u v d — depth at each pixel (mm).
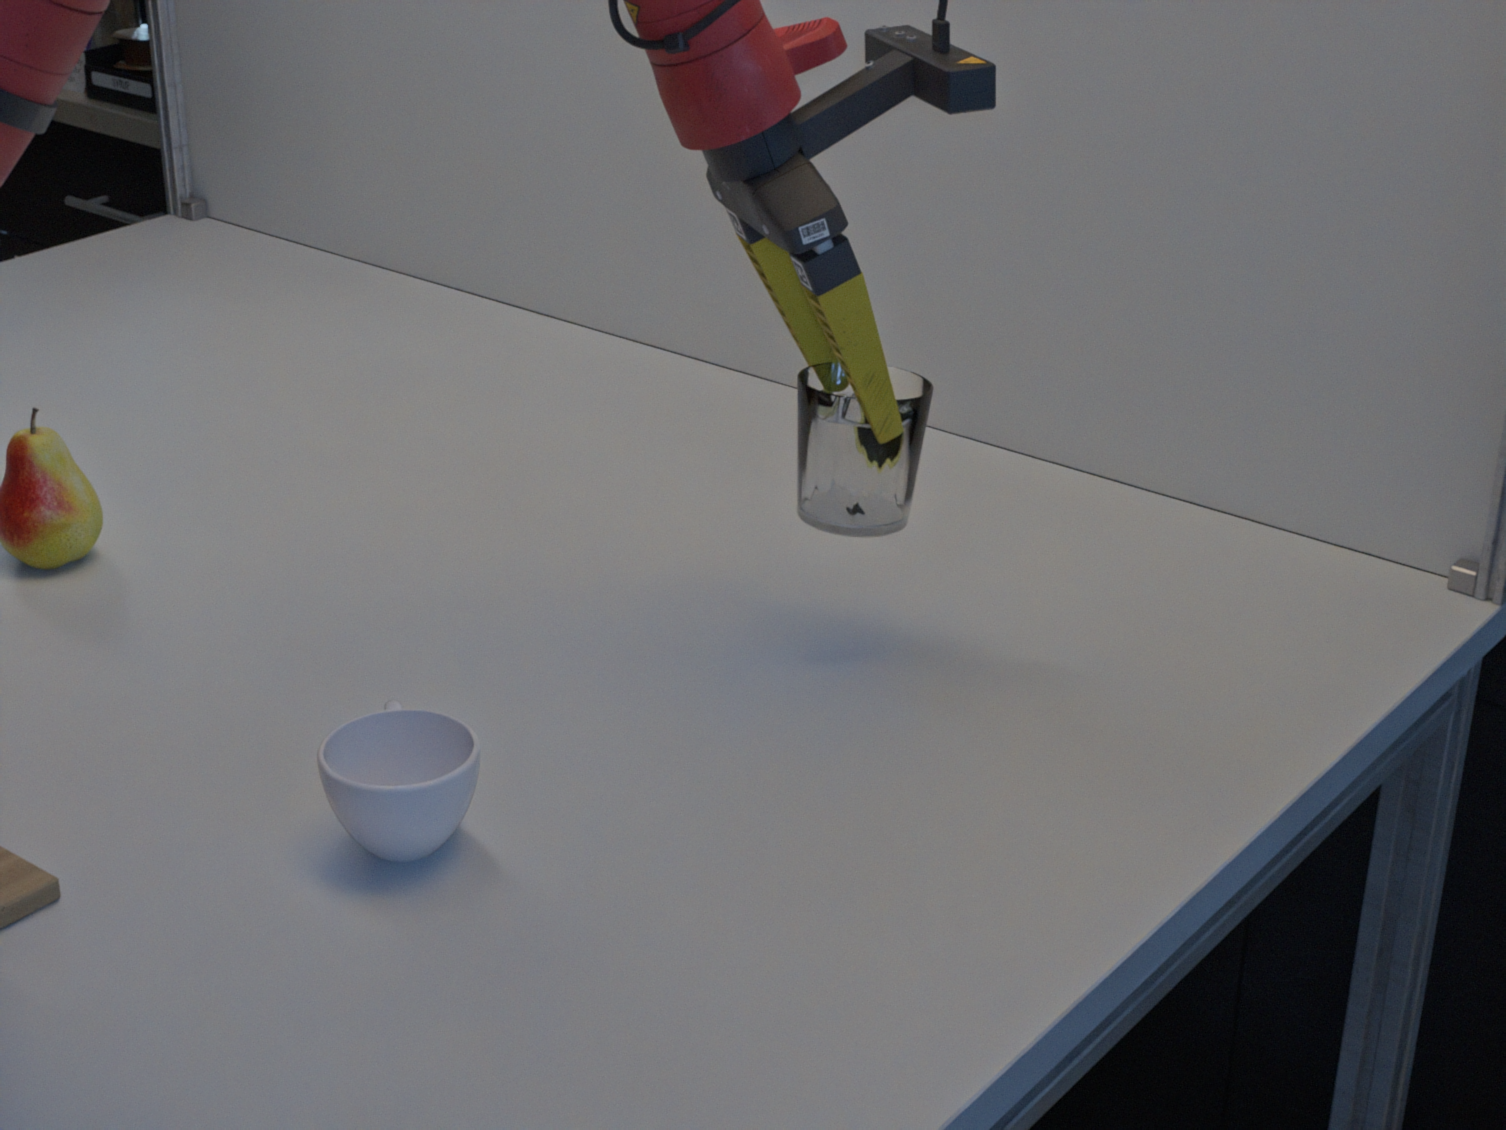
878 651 1465
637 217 1921
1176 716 1394
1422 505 1567
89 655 1446
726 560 1583
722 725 1377
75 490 1536
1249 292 1592
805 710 1395
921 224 1744
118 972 1146
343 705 1393
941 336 1769
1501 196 1459
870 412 1347
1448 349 1517
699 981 1145
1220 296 1608
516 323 2009
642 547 1600
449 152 2033
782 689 1418
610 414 1821
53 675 1422
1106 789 1317
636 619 1501
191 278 2105
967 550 1603
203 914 1192
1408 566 1727
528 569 1566
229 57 2171
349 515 1641
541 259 2008
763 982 1145
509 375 1895
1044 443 1744
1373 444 1574
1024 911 1205
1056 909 1207
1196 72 1560
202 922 1186
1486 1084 1845
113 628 1479
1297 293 1570
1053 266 1684
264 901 1203
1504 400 1505
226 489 1679
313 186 2161
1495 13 1421
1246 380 1618
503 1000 1129
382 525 1627
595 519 1641
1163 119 1587
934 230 1739
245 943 1169
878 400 1344
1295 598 1542
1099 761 1345
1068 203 1658
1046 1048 1120
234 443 1757
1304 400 1595
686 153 1864
